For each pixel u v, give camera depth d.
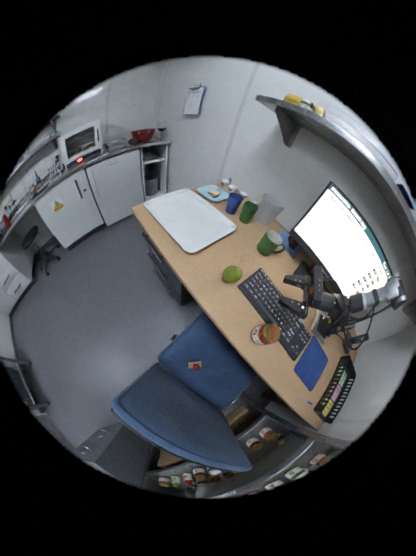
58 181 0.438
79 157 0.490
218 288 0.460
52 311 0.777
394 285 0.102
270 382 0.340
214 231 0.569
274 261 0.567
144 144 0.776
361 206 0.265
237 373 0.571
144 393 0.232
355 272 0.320
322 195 0.315
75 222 0.905
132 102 0.387
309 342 0.422
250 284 0.468
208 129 0.602
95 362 0.748
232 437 0.226
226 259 0.519
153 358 0.901
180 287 0.713
